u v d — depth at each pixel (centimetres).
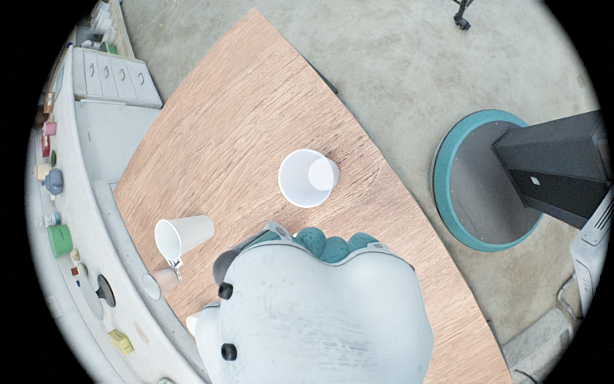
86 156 83.3
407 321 7.5
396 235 49.8
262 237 13.4
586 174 32.2
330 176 51.5
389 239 50.3
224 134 58.3
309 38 129.7
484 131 88.1
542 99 95.7
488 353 45.3
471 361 46.8
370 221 51.0
